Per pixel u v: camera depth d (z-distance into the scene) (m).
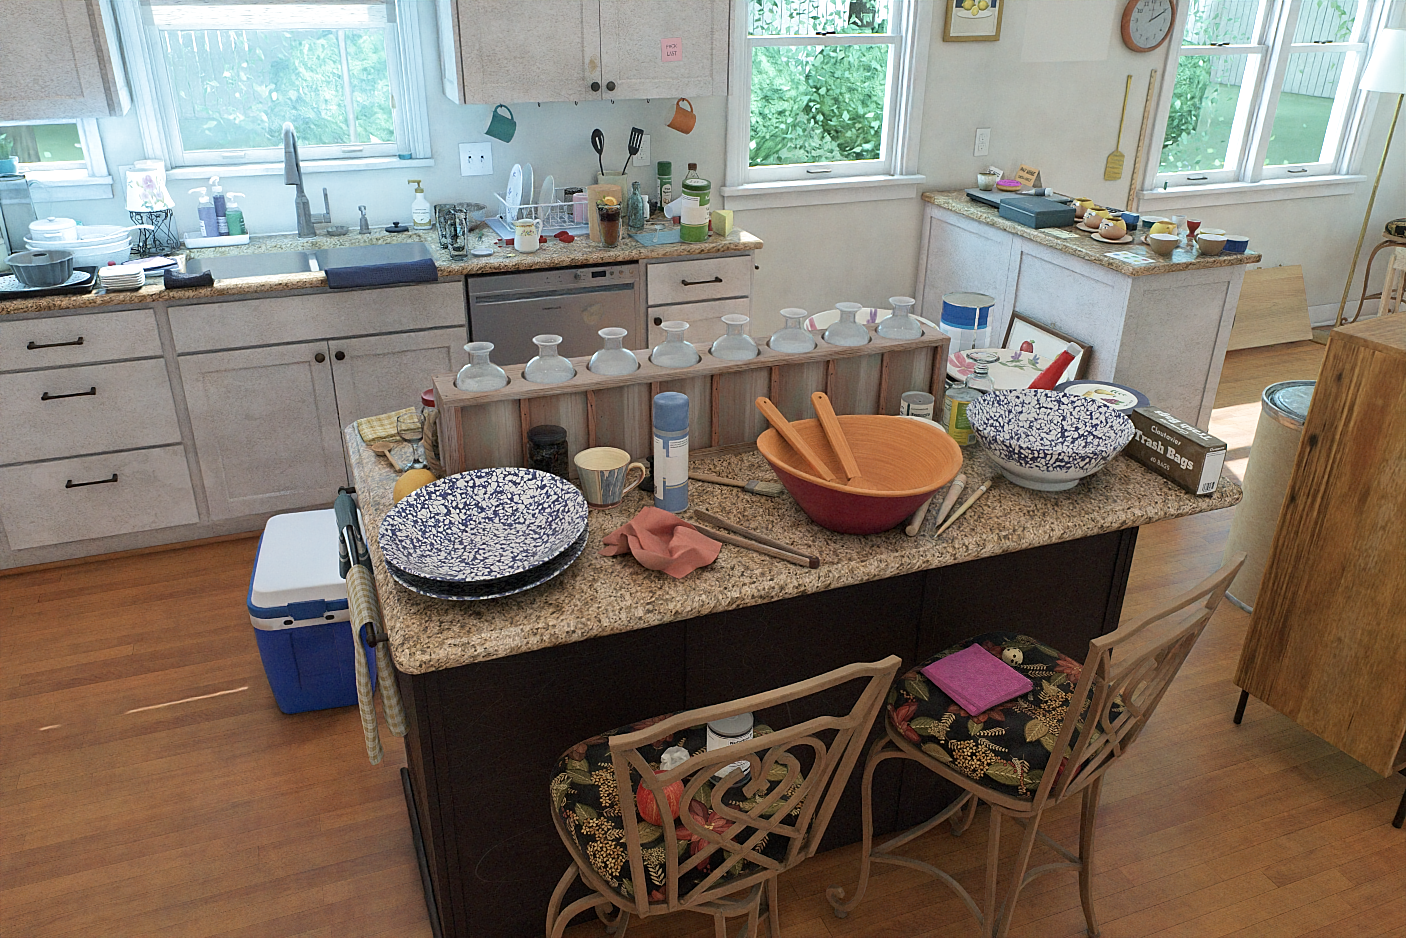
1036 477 2.028
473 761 1.985
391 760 2.712
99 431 3.334
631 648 2.010
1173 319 3.838
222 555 3.618
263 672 3.036
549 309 3.699
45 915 2.267
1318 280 5.898
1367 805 2.603
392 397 3.635
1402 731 2.379
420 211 3.929
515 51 3.612
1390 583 2.335
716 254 3.865
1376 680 2.407
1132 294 3.710
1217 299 3.876
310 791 2.609
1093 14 4.711
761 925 2.263
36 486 3.334
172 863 2.399
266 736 2.789
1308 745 2.800
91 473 3.377
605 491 1.958
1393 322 2.375
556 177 4.154
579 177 4.186
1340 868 2.422
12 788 2.607
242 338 3.374
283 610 2.690
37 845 2.443
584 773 1.780
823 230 4.667
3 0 3.060
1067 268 3.989
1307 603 2.518
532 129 4.047
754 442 2.215
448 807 2.002
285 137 3.546
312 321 3.430
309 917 2.269
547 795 2.083
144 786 2.618
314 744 2.763
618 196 3.770
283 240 3.789
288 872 2.379
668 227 4.031
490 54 3.587
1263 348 5.660
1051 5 4.619
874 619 2.206
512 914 2.179
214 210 3.675
